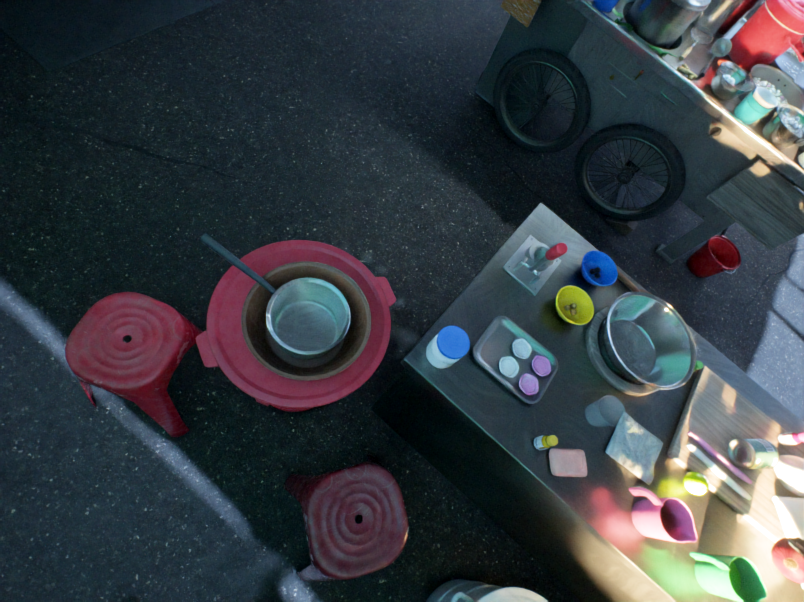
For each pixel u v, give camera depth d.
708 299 2.552
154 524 1.469
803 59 2.010
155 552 1.441
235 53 2.356
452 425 1.254
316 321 1.184
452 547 1.678
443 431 1.337
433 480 1.757
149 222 1.871
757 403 1.308
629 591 1.243
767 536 1.138
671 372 1.201
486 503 1.557
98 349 1.229
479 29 2.996
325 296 1.163
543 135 2.740
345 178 2.223
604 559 1.201
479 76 2.803
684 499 1.123
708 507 1.131
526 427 1.088
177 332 1.297
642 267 2.516
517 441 1.068
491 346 1.149
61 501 1.430
